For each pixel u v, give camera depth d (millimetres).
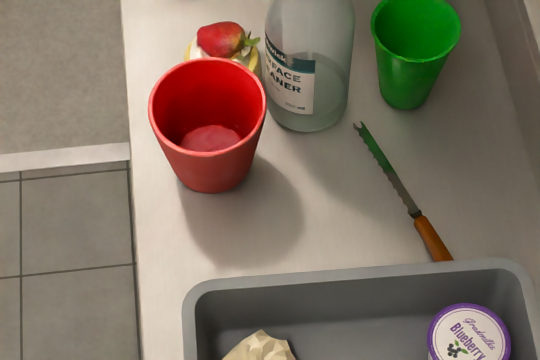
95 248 1996
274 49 1002
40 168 2080
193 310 916
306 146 1088
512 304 951
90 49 2226
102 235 2010
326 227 1042
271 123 1102
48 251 1992
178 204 1054
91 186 2062
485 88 1125
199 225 1042
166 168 1074
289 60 998
